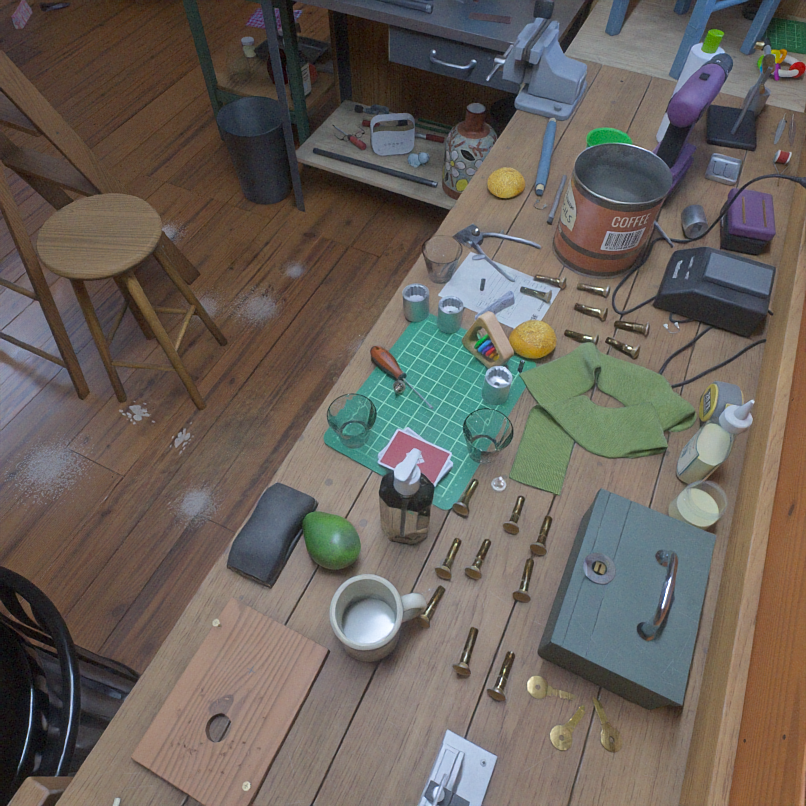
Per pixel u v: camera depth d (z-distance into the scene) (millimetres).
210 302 2206
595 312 980
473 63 1667
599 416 876
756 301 927
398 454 827
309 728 660
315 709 670
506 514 800
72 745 876
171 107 2903
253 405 1959
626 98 1351
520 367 912
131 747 649
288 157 2280
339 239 2396
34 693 929
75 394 1980
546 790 629
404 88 2367
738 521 771
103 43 3237
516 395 901
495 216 1129
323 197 2538
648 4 1686
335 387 912
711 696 647
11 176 2607
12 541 1702
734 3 1373
